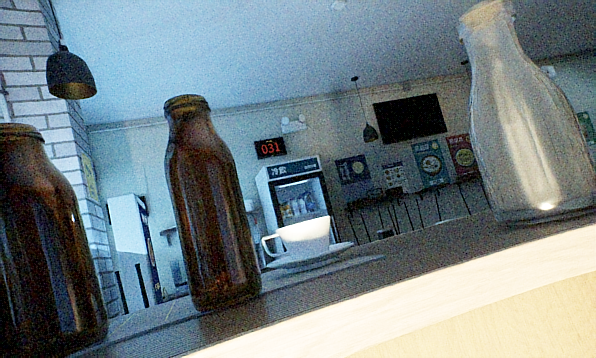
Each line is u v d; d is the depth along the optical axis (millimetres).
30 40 1916
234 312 315
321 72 4127
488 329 315
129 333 343
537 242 296
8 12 1919
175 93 3737
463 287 271
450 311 265
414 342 296
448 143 5188
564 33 5069
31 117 1850
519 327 323
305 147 4606
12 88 1855
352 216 4589
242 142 4399
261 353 226
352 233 4563
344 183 4657
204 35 2899
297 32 3194
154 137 4140
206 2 2541
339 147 4733
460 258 297
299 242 474
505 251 287
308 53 3614
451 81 5399
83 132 2122
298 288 353
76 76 1622
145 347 272
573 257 301
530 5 3950
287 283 390
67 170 1845
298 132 4618
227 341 223
